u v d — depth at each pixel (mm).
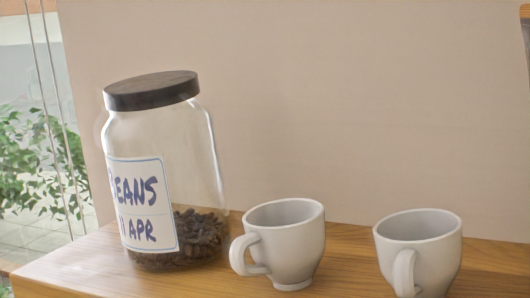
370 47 719
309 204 686
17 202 5413
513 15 637
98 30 904
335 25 733
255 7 776
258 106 808
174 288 701
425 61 693
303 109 779
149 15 855
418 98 707
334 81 751
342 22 728
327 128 769
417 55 696
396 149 734
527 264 646
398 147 732
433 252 579
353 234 758
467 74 675
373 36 715
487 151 684
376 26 710
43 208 5365
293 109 785
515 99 656
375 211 765
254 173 835
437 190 722
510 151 672
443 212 621
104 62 913
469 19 660
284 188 818
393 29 702
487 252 679
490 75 663
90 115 951
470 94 678
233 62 810
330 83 754
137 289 709
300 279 662
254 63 796
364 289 651
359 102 742
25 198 5213
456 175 707
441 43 680
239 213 850
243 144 832
